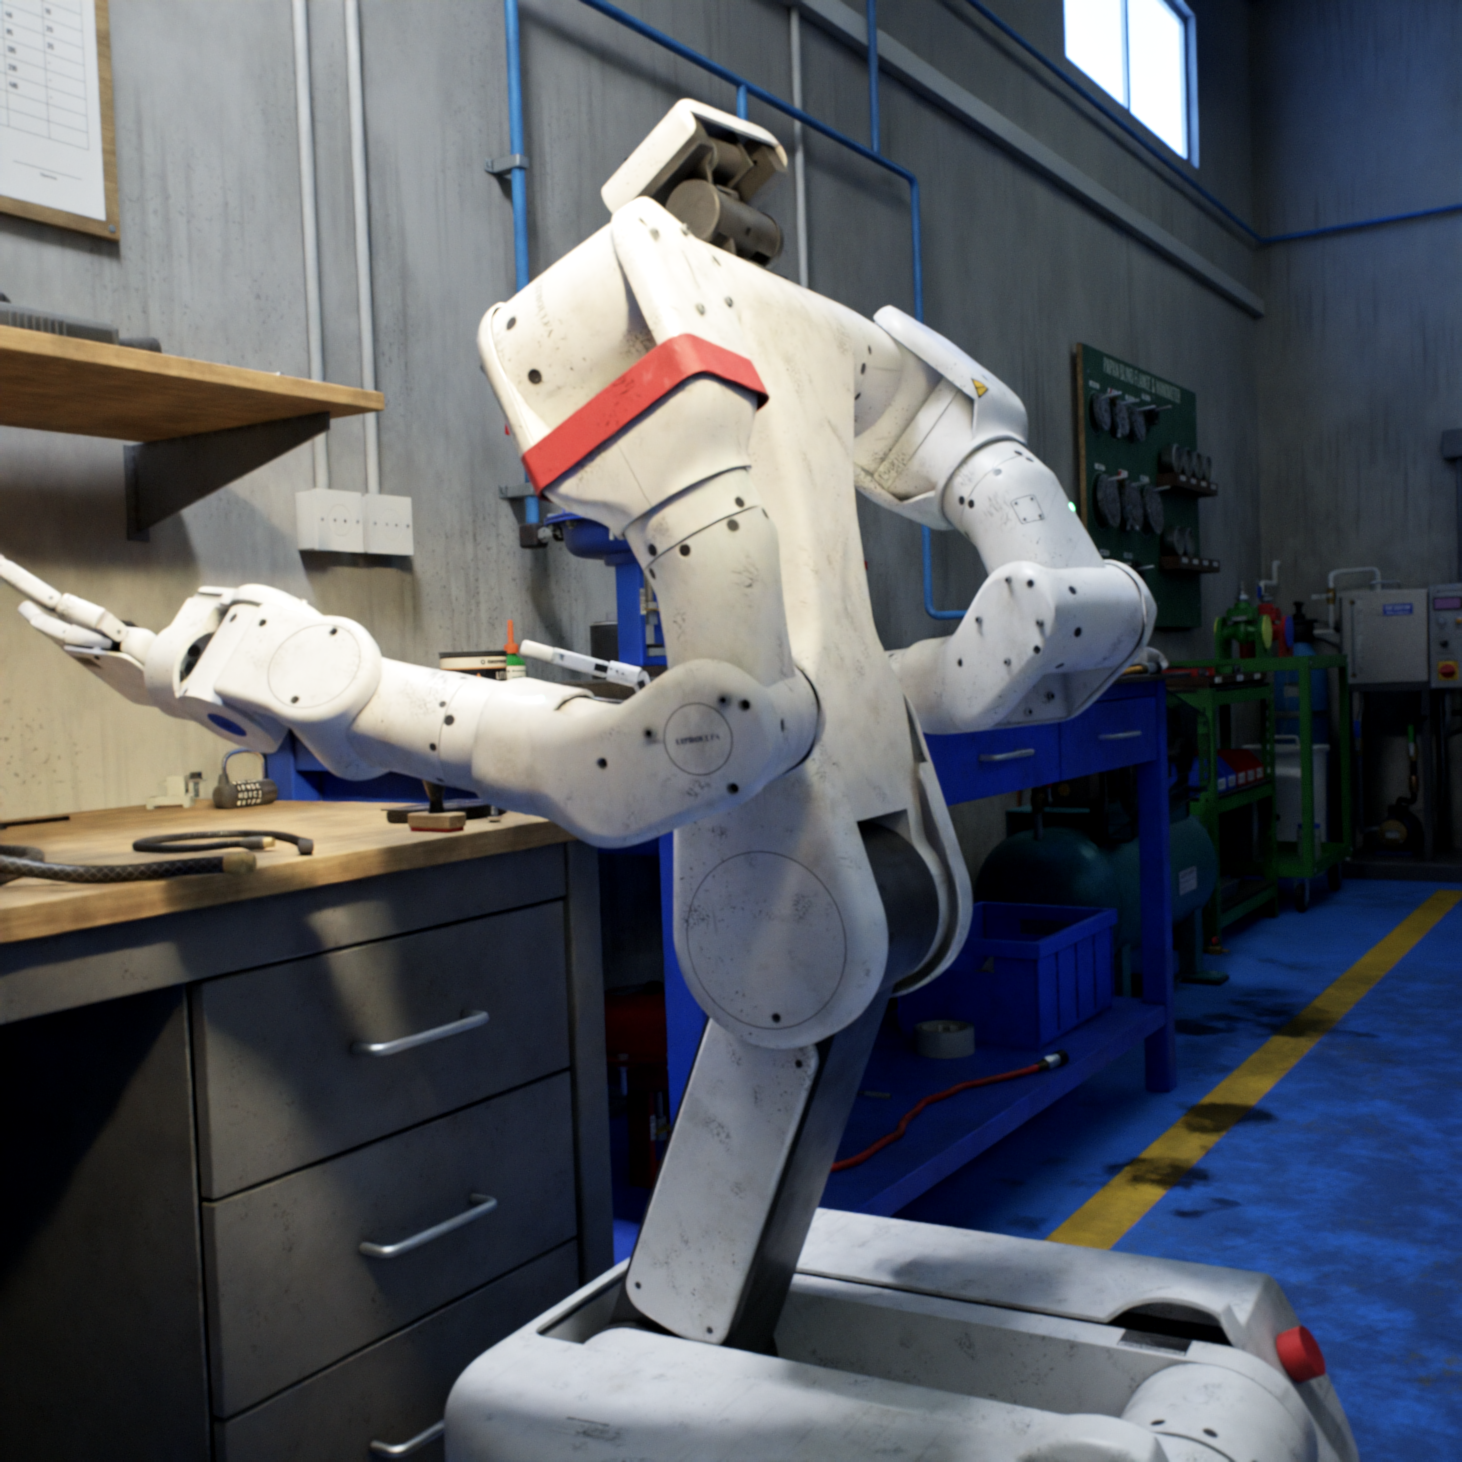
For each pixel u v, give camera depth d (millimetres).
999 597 1227
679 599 943
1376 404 6374
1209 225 6041
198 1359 1235
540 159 2631
